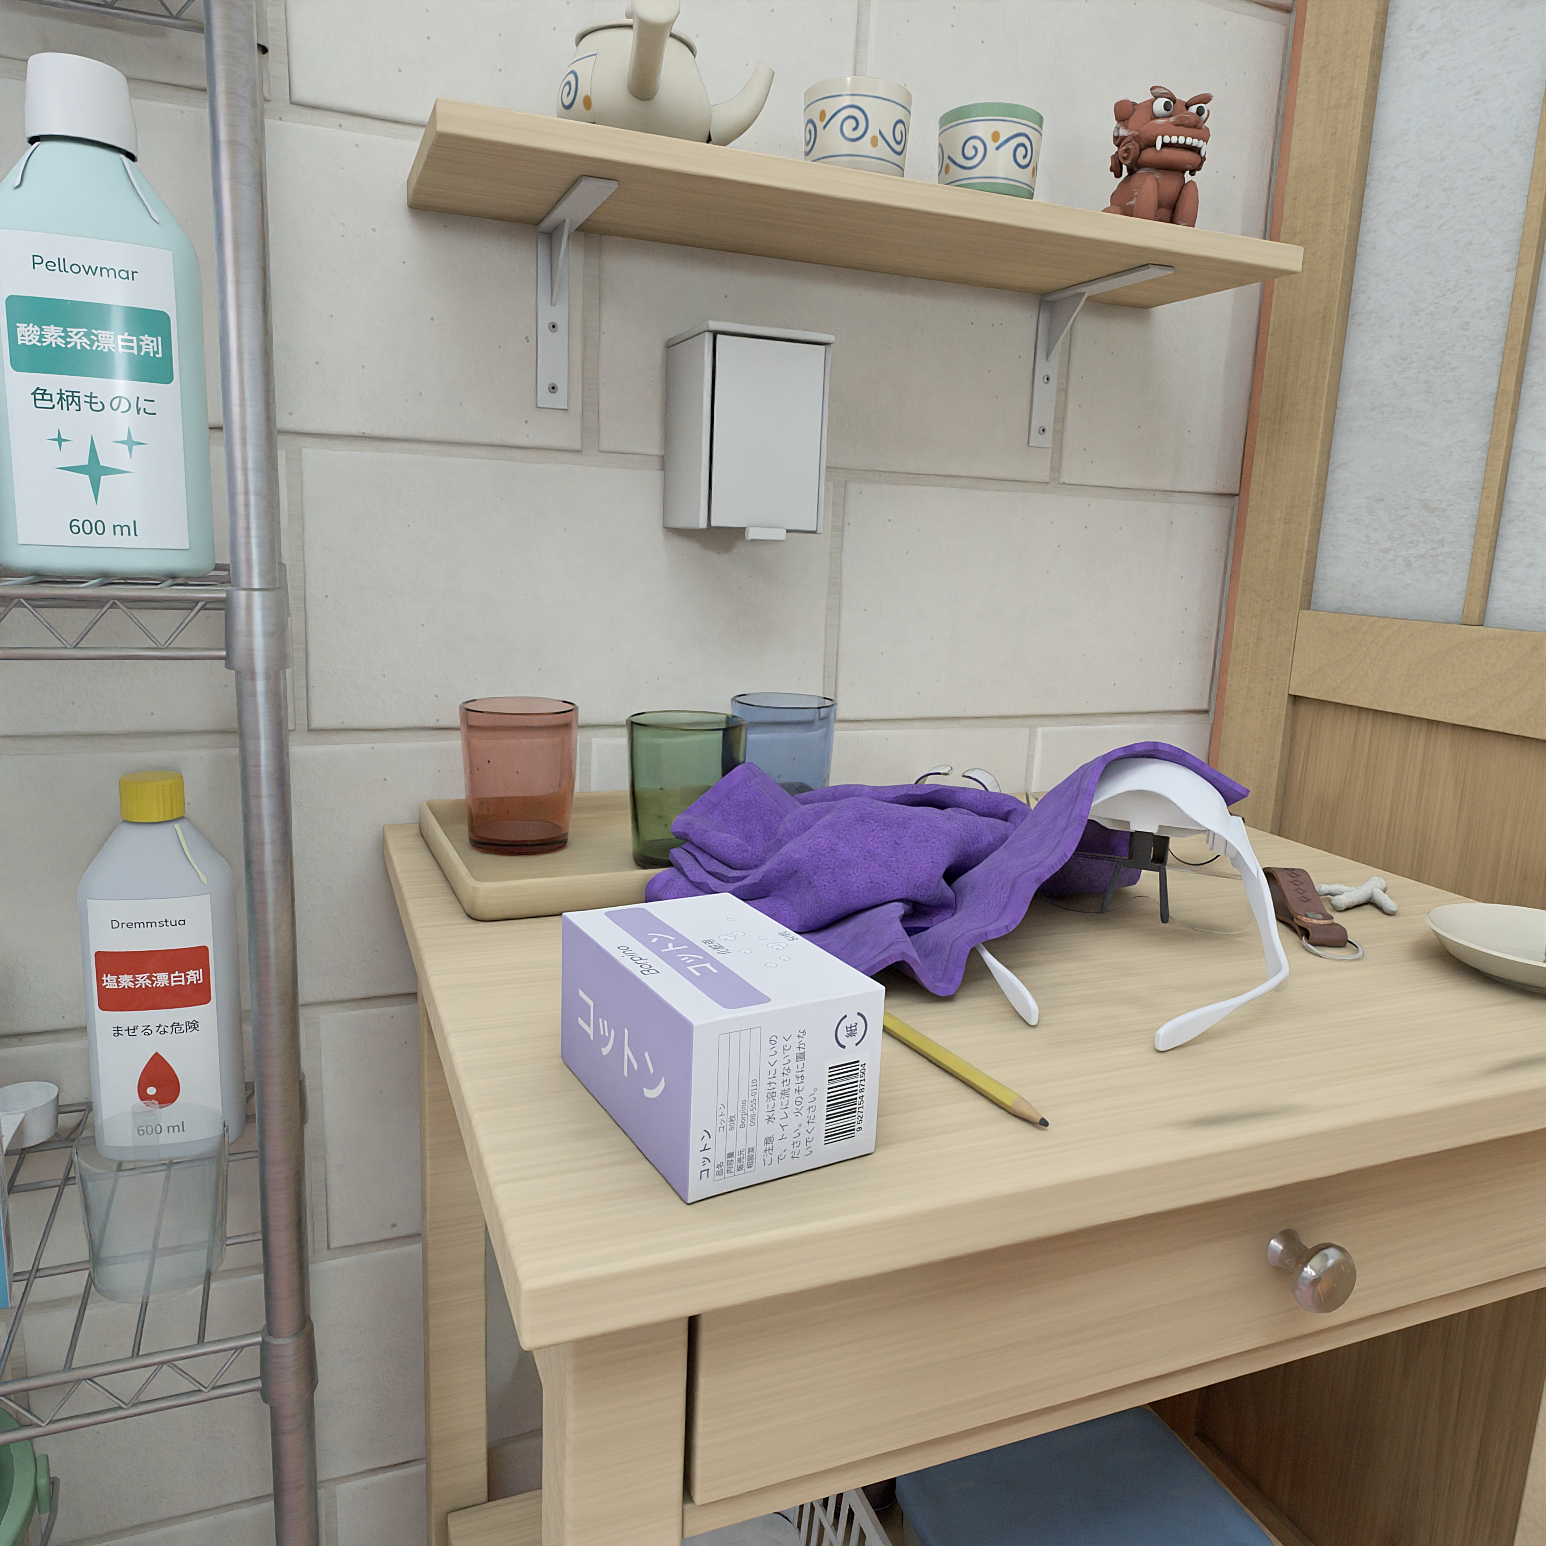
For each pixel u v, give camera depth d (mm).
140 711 773
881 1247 382
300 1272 571
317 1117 874
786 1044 385
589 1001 444
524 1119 429
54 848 770
